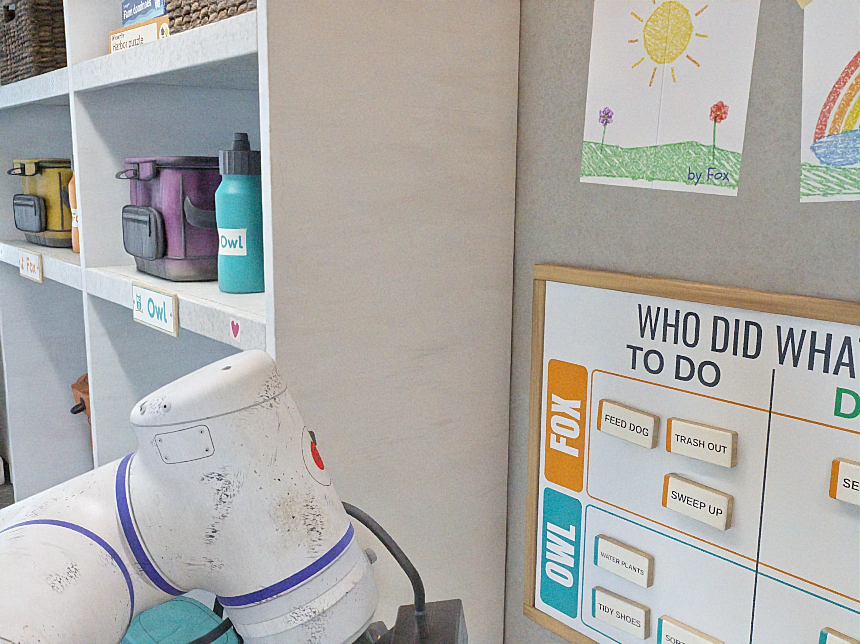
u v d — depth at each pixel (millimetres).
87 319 1366
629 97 904
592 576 1000
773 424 798
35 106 1840
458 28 959
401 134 932
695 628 892
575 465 1002
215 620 1393
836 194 744
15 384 1899
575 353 983
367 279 932
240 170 1057
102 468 559
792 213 778
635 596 952
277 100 834
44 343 1924
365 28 883
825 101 742
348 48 874
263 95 834
